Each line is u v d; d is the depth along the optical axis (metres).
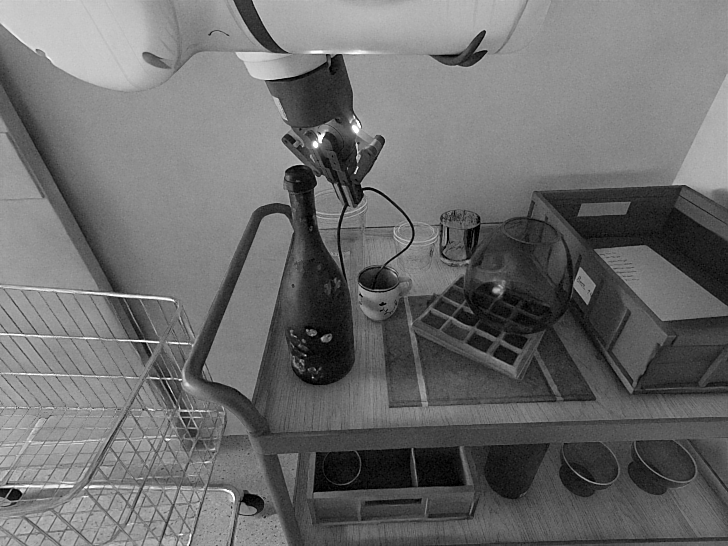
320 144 0.409
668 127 0.818
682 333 0.447
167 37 0.168
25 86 0.736
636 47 0.729
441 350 0.586
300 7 0.159
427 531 0.718
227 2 0.163
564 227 0.654
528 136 0.818
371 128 0.798
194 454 1.385
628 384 0.512
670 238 0.795
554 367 0.556
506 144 0.827
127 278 1.003
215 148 0.812
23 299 0.938
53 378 1.109
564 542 0.680
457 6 0.147
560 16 0.695
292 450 0.475
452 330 0.583
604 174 0.875
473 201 0.904
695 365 0.489
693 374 0.499
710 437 0.484
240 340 1.150
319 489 0.744
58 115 0.767
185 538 1.175
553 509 0.744
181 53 0.179
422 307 0.667
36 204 0.795
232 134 0.796
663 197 0.773
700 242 0.728
